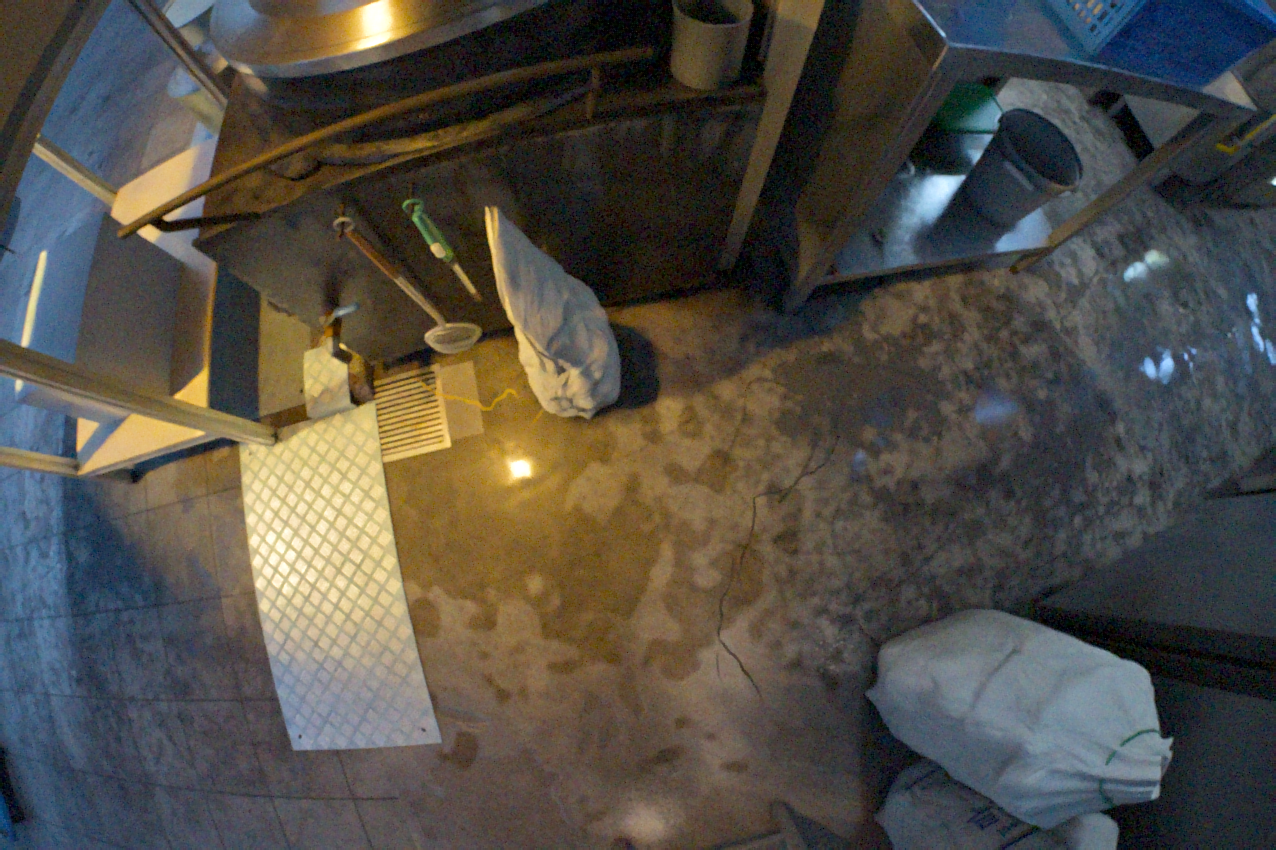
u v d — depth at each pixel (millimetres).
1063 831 580
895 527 1145
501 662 1075
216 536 1115
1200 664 511
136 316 859
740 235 1113
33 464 763
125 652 1025
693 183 793
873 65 565
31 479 1123
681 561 1128
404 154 579
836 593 1113
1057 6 431
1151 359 1252
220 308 1247
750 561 1129
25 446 1148
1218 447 1192
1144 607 696
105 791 905
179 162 1109
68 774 897
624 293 1155
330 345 835
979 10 422
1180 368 1250
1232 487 1162
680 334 1237
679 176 766
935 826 770
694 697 1064
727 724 1050
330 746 1008
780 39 570
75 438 1160
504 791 1007
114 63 1598
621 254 976
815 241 923
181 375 966
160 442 931
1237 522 778
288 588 1089
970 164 1149
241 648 1054
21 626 1003
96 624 1036
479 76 525
